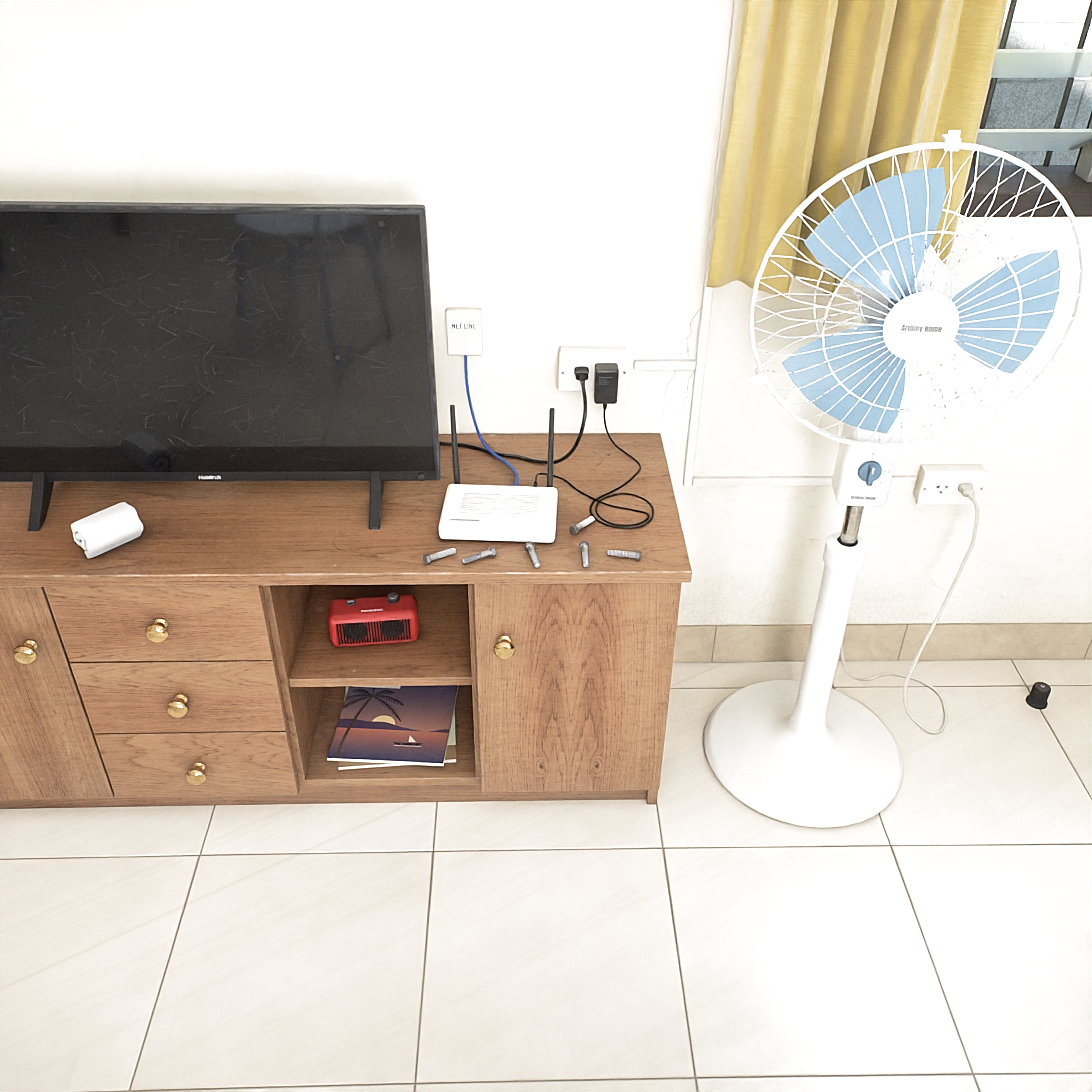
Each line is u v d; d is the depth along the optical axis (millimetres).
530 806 1913
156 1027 1568
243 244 1447
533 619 1627
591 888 1772
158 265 1462
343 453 1646
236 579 1551
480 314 1744
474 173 1630
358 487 1743
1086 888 1787
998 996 1625
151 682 1683
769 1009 1601
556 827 1875
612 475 1783
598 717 1756
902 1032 1575
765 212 1588
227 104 1563
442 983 1629
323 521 1661
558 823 1882
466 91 1560
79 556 1578
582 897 1757
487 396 1857
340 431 1623
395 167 1622
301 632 1826
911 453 1950
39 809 1897
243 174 1623
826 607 1786
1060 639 2221
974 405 1894
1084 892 1780
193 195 1639
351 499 1713
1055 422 1919
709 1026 1578
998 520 2045
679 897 1759
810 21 1426
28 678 1671
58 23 1496
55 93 1549
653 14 1507
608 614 1625
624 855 1827
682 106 1581
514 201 1657
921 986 1636
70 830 1860
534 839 1853
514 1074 1516
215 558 1578
